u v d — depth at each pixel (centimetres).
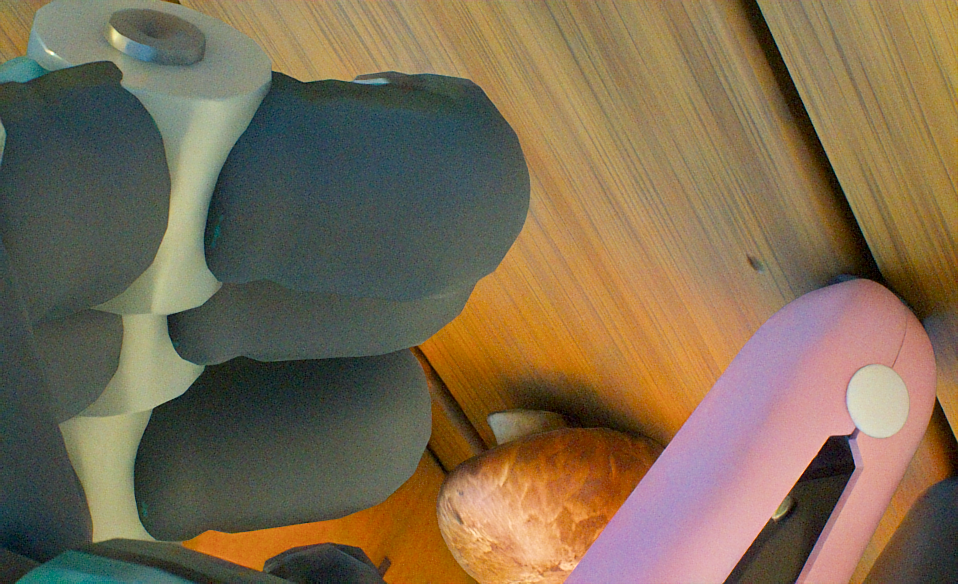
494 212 9.0
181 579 5.5
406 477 11.3
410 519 55.8
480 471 48.4
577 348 48.0
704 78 37.9
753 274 42.1
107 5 8.9
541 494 47.8
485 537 48.8
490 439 53.9
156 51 8.5
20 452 6.2
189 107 8.4
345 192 8.7
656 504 38.2
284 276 9.0
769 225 40.5
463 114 9.0
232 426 10.9
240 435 10.9
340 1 41.5
